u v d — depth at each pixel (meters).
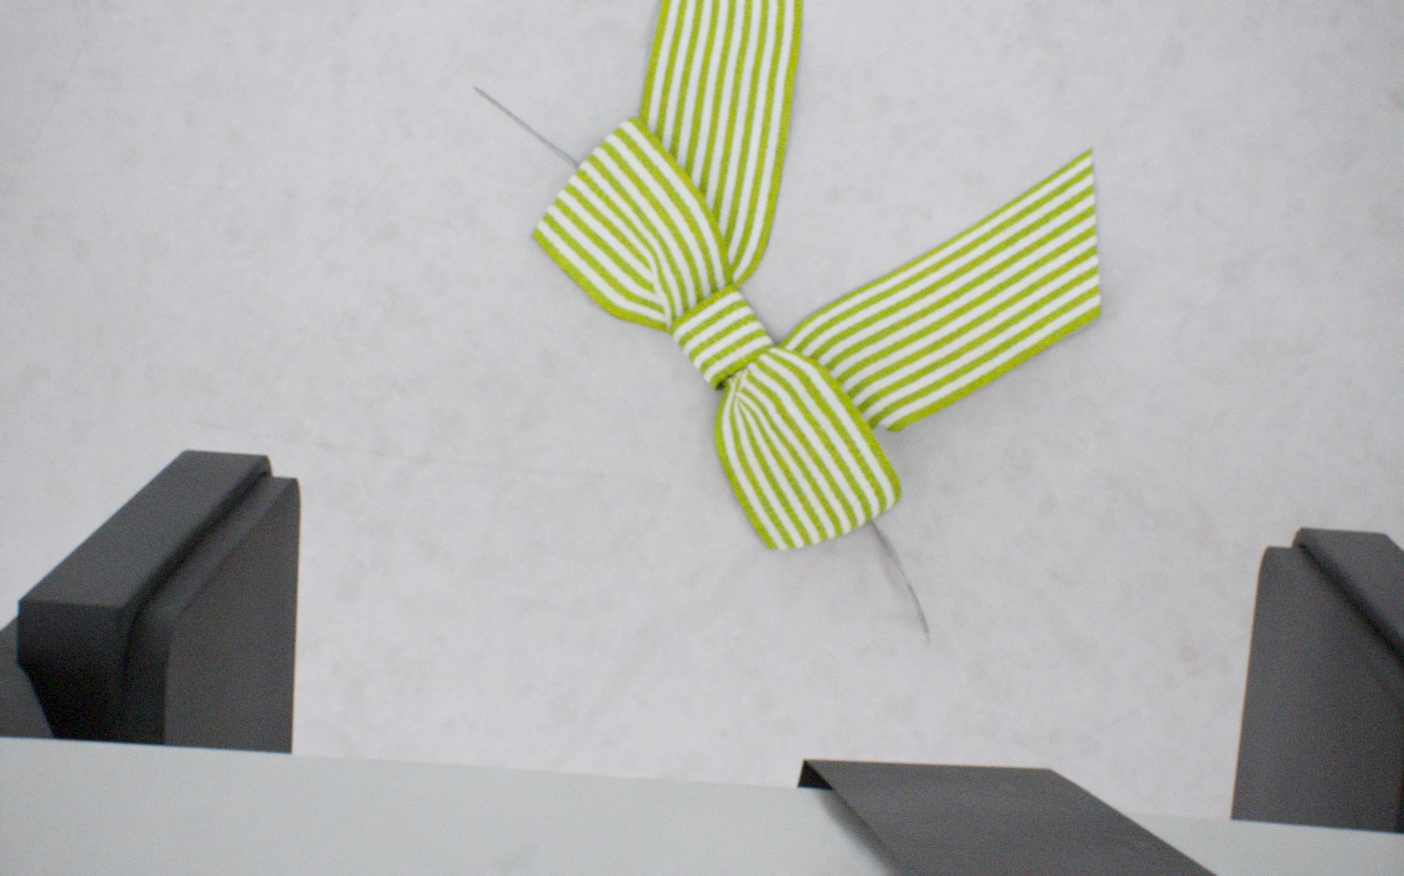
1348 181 0.342
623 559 0.344
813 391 0.334
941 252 0.345
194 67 0.358
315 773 0.088
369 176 0.354
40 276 0.357
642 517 0.345
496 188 0.352
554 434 0.347
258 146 0.356
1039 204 0.344
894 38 0.350
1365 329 0.339
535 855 0.077
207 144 0.357
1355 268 0.340
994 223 0.345
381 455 0.349
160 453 0.352
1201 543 0.337
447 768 0.091
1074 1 0.348
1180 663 0.336
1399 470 0.336
